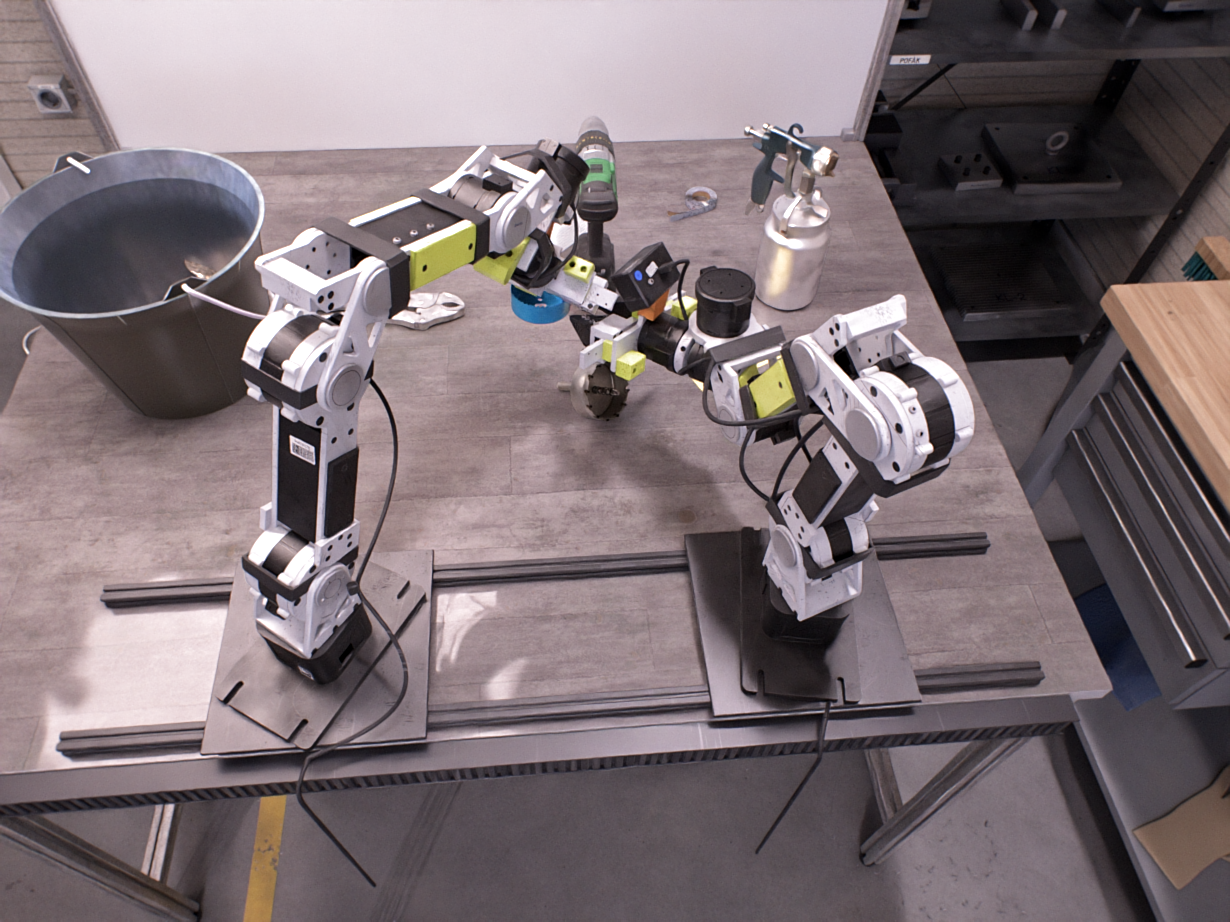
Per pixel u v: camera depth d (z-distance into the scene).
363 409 1.198
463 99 1.505
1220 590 1.278
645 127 1.577
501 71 1.471
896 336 0.718
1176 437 1.348
